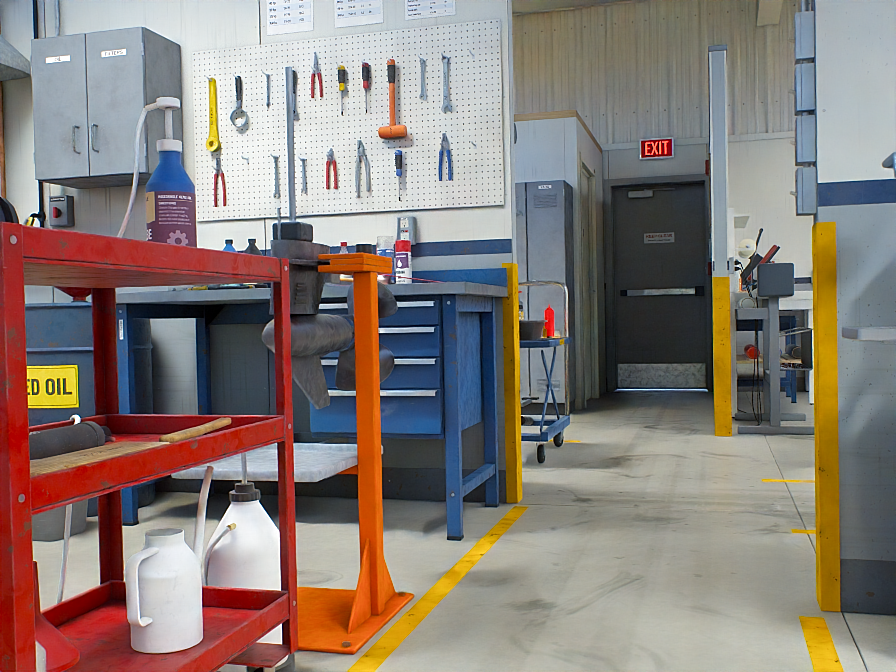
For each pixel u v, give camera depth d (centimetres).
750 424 650.0
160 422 192.7
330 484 412.8
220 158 420.2
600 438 592.8
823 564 241.4
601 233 934.1
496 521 357.6
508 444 390.7
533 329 501.9
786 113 903.3
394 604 252.1
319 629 232.9
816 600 251.6
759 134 908.2
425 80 394.8
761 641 221.2
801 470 457.7
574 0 948.1
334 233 409.0
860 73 236.0
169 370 432.7
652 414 728.5
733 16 911.6
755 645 218.6
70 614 184.1
